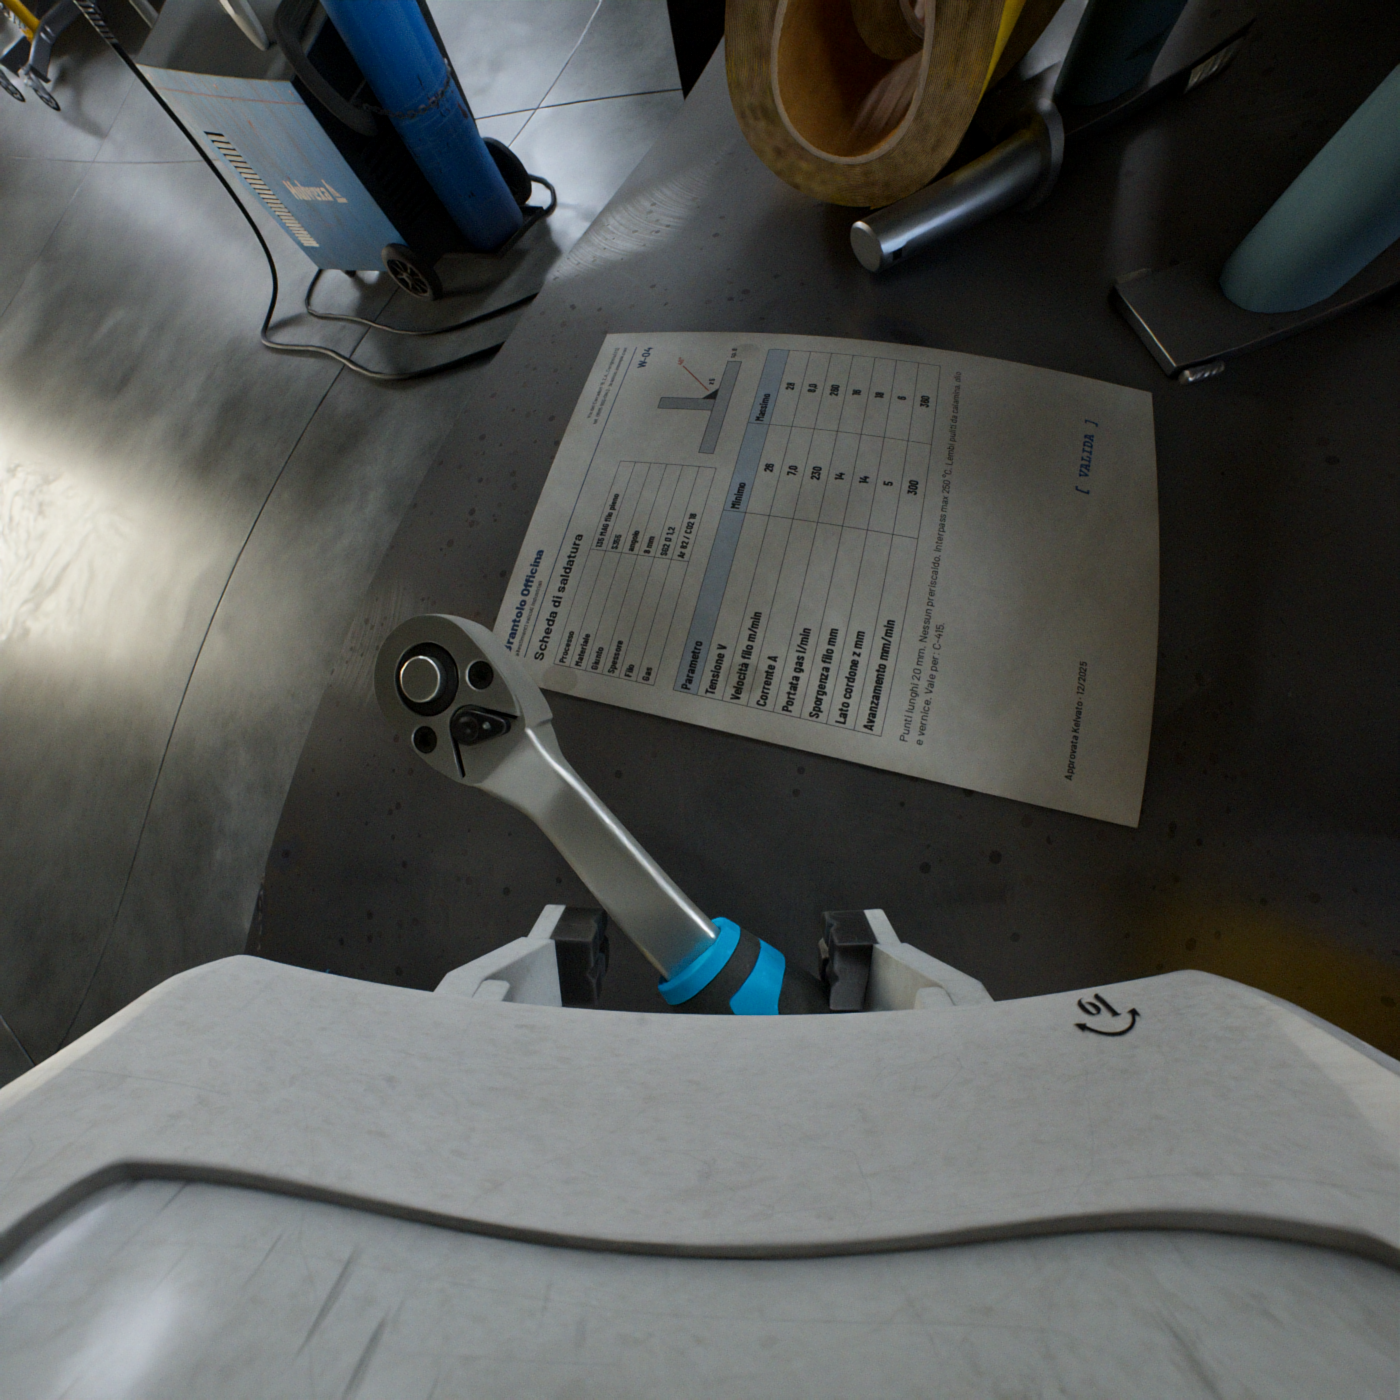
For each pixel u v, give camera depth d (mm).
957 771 197
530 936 112
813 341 247
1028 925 181
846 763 208
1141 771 178
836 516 227
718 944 111
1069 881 180
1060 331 217
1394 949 144
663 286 280
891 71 240
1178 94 224
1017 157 205
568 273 304
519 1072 64
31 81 3154
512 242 1377
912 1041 69
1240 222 204
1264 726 167
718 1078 65
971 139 253
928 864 194
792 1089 62
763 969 111
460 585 270
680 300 274
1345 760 157
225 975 73
